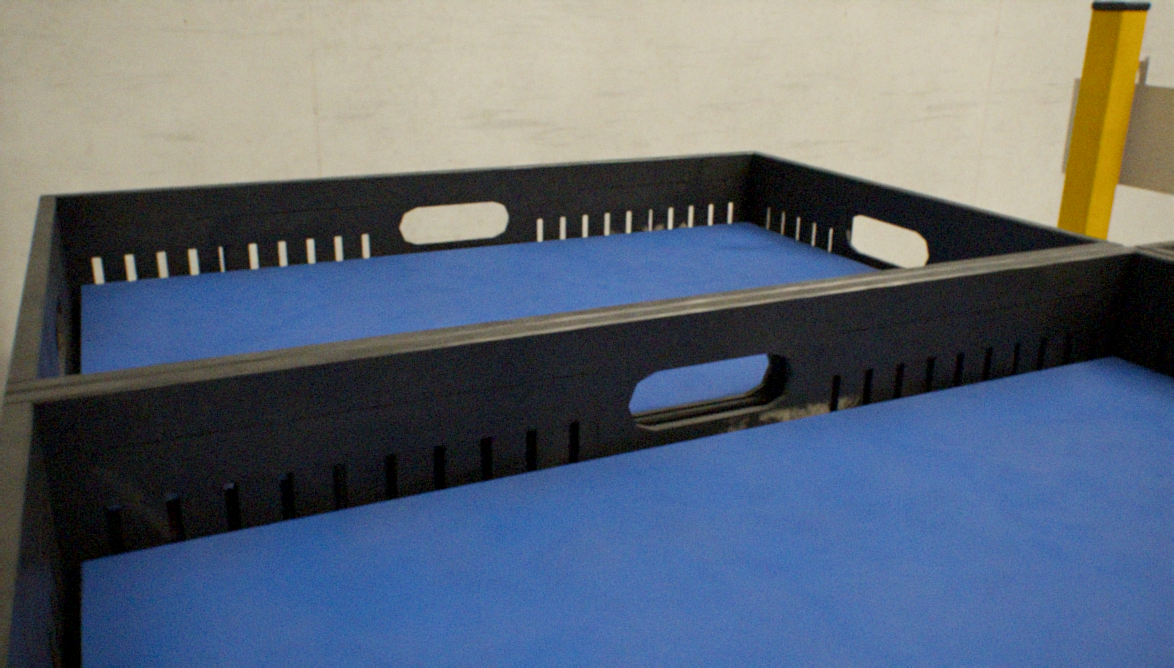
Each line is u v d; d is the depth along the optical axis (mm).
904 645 341
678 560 389
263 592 364
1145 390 565
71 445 375
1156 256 594
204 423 394
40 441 370
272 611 353
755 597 366
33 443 345
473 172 834
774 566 386
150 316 660
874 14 1610
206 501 404
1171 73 1951
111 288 718
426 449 440
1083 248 609
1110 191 1417
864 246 1742
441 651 333
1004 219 690
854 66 1622
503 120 1393
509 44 1365
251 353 414
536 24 1373
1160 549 403
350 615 352
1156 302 596
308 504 423
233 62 1222
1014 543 405
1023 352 591
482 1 1332
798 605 362
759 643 340
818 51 1584
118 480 386
